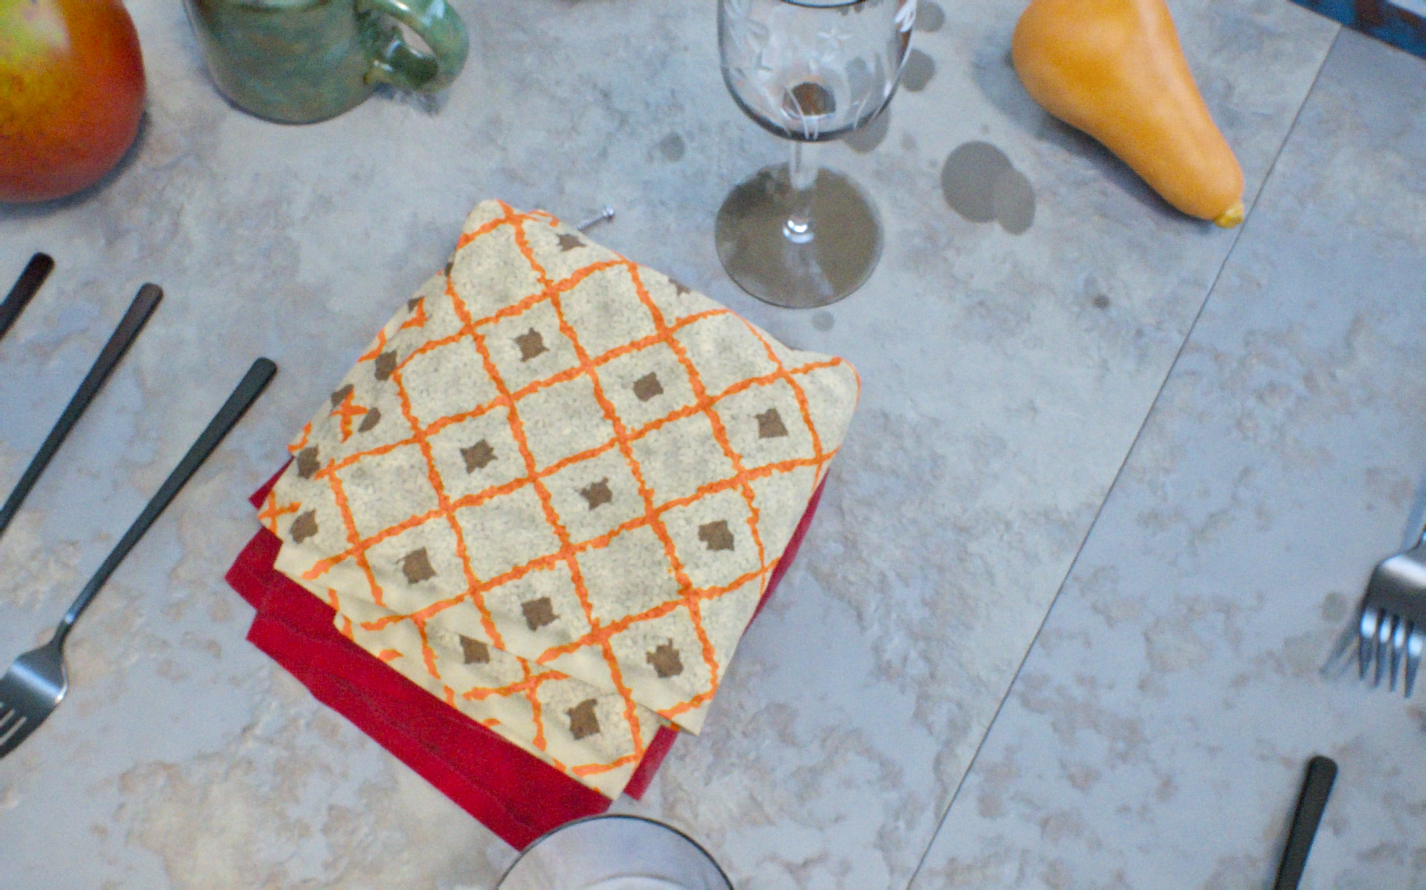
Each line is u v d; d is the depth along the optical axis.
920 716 0.650
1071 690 0.652
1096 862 0.627
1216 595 0.666
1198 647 0.658
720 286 0.723
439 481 0.621
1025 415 0.697
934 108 0.755
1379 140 0.745
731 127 0.753
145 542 0.682
